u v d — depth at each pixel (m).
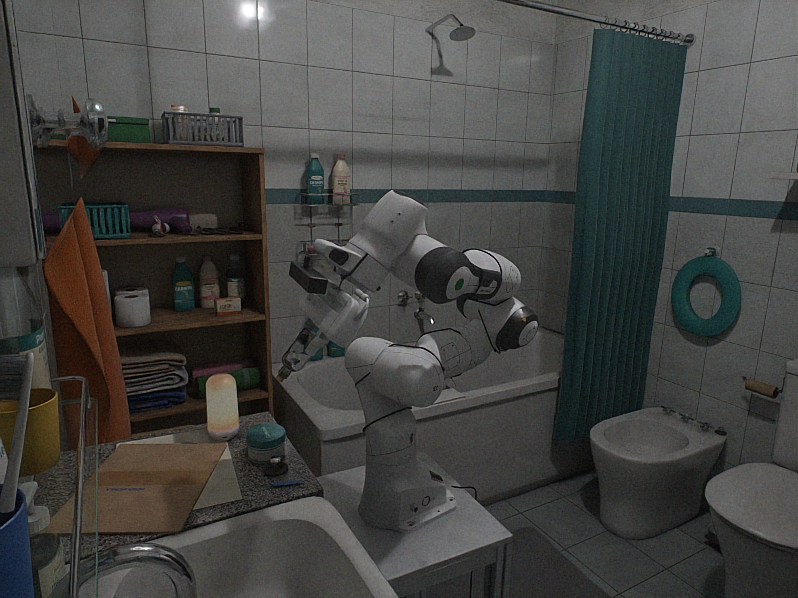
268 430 1.066
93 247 1.172
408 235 0.904
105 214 1.970
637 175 2.169
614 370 2.341
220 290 2.230
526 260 3.039
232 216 2.193
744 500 1.601
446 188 2.678
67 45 1.818
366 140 2.417
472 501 1.238
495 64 2.671
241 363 2.219
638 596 1.827
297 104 2.235
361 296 0.852
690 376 2.323
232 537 0.848
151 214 1.960
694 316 2.243
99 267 1.189
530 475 2.369
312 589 0.867
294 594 0.871
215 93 2.073
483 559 1.101
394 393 1.053
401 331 2.721
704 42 2.140
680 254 2.312
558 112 2.843
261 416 1.241
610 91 2.014
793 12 1.863
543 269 3.047
